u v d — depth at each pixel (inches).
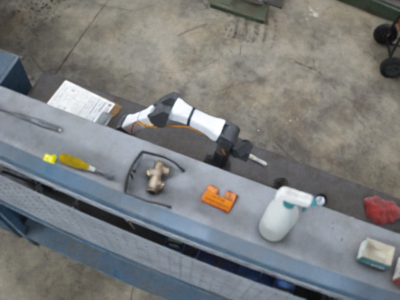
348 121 116.93
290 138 113.59
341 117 117.43
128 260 63.83
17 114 54.58
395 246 48.85
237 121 115.31
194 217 49.84
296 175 71.15
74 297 92.26
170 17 131.89
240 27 131.12
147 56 124.30
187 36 128.45
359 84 123.18
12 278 93.21
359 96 121.13
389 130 116.23
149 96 117.86
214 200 50.48
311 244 48.79
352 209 68.65
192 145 72.96
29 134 53.94
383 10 134.58
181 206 50.40
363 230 49.74
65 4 133.48
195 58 124.61
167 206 49.56
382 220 66.96
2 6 132.87
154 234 65.58
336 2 139.19
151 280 86.70
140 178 51.82
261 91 120.18
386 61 119.30
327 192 69.92
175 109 57.59
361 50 129.55
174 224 40.39
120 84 119.36
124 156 53.08
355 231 49.66
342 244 48.87
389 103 120.59
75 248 88.98
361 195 69.87
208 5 135.03
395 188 107.93
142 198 50.65
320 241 48.99
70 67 121.57
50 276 94.13
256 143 112.47
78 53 124.05
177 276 61.27
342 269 47.46
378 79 124.52
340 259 48.02
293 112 117.43
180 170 52.53
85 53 124.12
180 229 40.18
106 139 54.07
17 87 76.42
